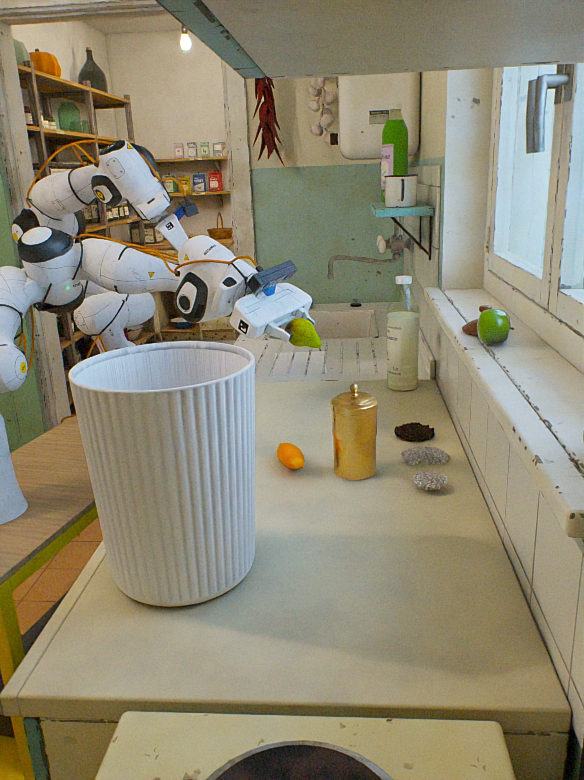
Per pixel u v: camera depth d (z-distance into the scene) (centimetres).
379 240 235.3
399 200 172.8
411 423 139.8
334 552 95.9
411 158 239.8
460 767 59.8
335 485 116.3
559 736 67.7
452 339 122.5
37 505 149.8
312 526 103.2
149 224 573.1
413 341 160.2
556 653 72.1
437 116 168.5
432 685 70.5
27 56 373.0
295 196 267.1
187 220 618.4
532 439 73.1
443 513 105.4
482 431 111.4
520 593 85.0
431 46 37.1
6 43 269.8
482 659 73.9
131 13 262.4
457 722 64.7
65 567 254.4
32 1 250.9
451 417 146.0
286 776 58.2
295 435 139.2
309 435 138.9
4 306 144.2
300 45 35.2
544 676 71.1
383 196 199.3
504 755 60.9
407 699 68.8
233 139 260.8
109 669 74.8
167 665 75.0
